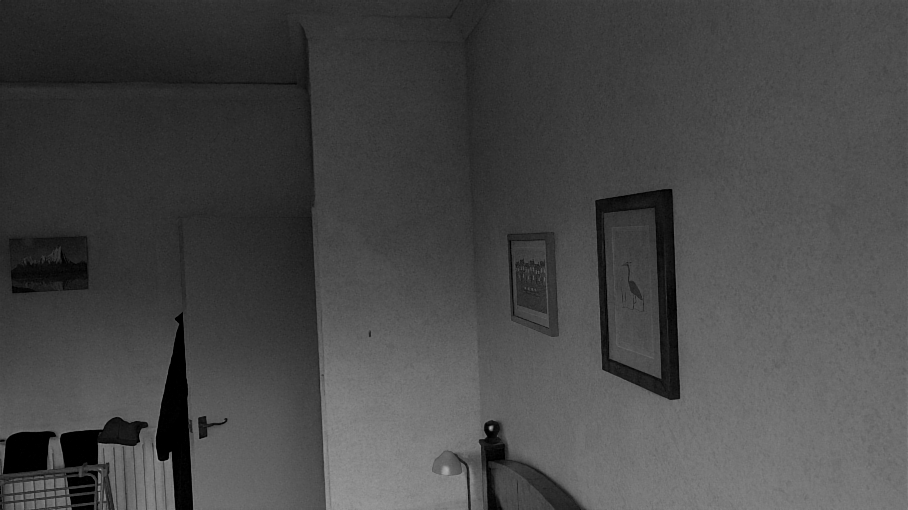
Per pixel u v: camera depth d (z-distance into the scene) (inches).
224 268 120.95
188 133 143.04
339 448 106.10
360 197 106.26
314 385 137.26
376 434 107.34
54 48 112.98
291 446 132.23
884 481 30.50
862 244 31.09
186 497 118.78
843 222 32.16
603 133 58.48
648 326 50.96
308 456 135.62
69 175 138.19
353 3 97.86
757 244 38.57
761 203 38.05
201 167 143.71
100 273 139.72
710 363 43.87
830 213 32.95
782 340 36.85
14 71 125.91
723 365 42.44
